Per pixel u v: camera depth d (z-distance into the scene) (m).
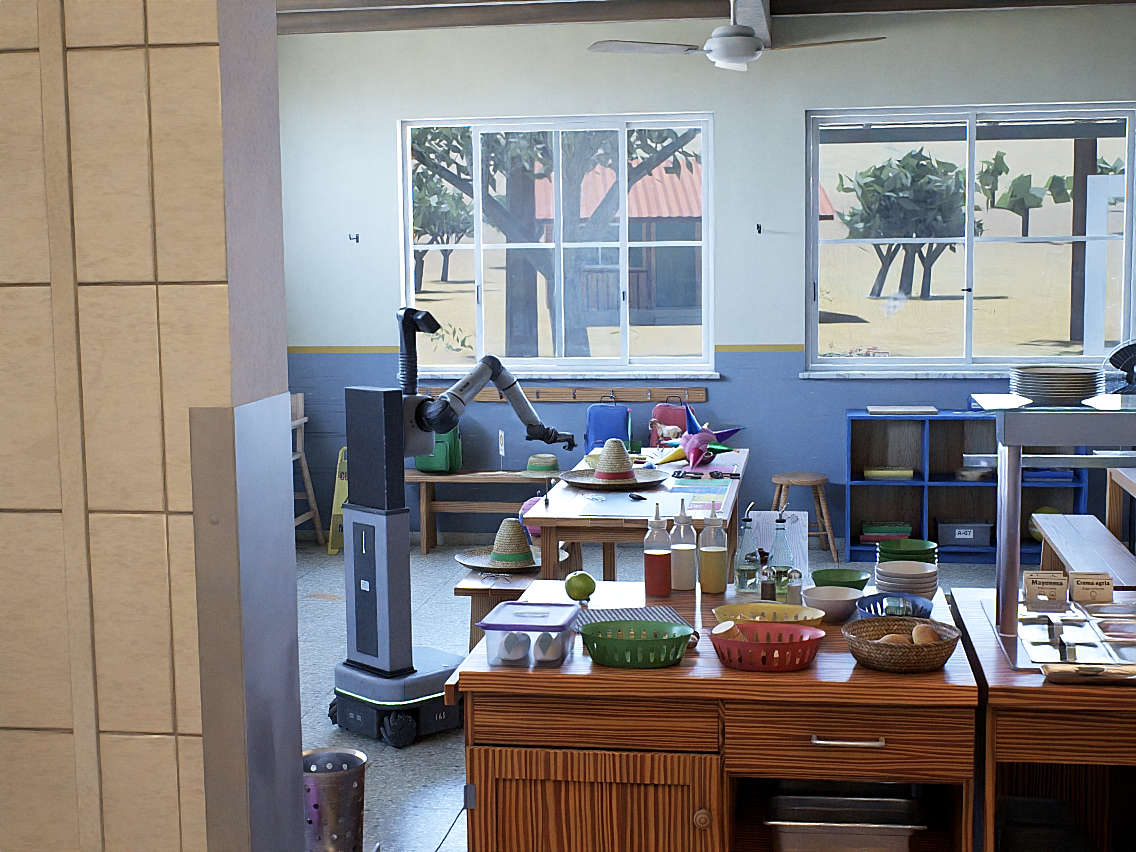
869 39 5.724
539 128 9.155
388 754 5.540
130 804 1.468
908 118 8.838
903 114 8.856
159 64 1.382
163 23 1.377
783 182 8.878
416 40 9.097
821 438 9.011
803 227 8.890
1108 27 8.524
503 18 8.524
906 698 3.056
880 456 8.946
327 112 9.225
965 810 3.105
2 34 1.400
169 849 1.467
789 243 8.912
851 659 3.233
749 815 3.548
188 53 1.377
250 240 1.449
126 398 1.422
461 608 7.748
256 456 1.463
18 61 1.401
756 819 3.523
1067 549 6.663
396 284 9.281
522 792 3.225
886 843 3.220
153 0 1.376
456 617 7.564
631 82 8.941
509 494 9.324
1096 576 3.725
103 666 1.456
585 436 8.986
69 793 1.476
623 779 3.182
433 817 4.923
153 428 1.422
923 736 3.080
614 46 5.834
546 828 3.226
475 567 6.339
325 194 9.283
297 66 9.220
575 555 7.634
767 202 8.904
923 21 8.665
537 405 9.237
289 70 9.230
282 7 7.885
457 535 9.394
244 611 1.433
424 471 9.163
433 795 5.120
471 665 3.229
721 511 5.972
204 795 1.455
